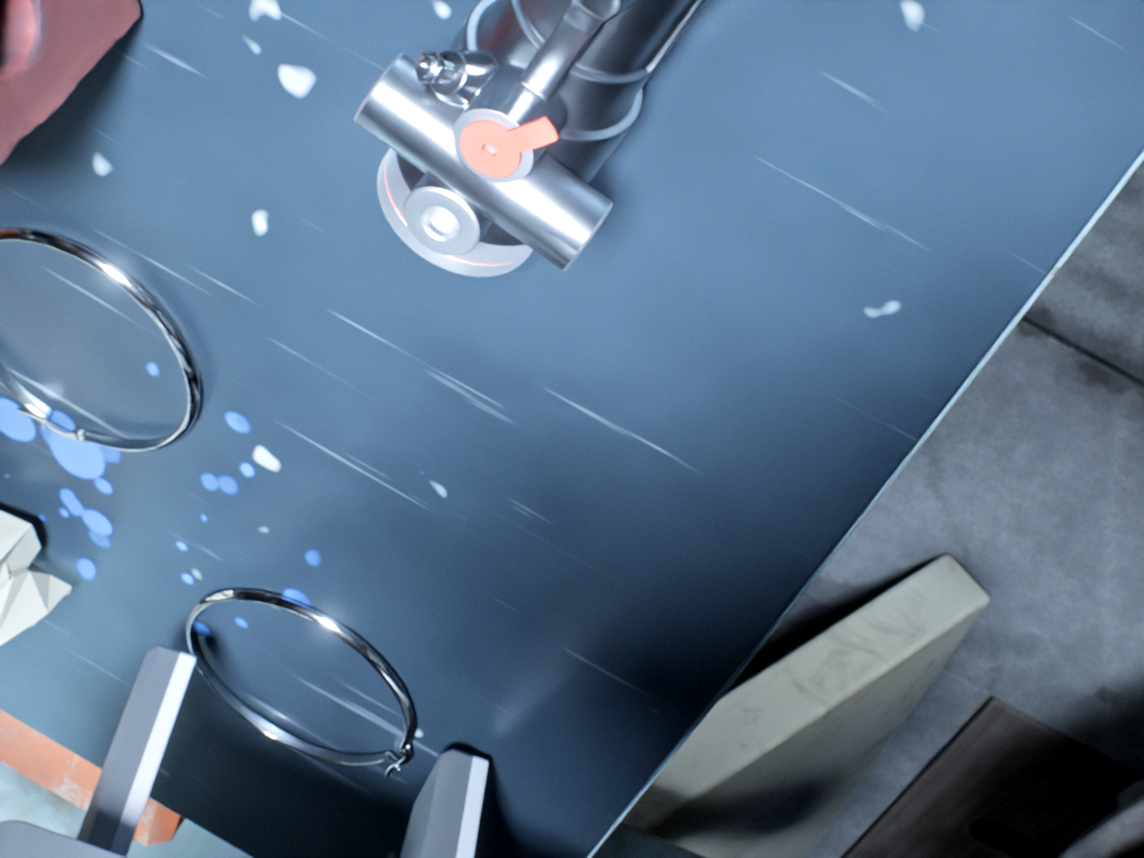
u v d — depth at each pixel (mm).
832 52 247
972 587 1509
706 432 303
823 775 1591
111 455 370
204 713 423
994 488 1465
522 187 241
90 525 388
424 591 360
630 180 274
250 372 336
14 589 386
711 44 253
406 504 344
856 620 1466
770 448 300
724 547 319
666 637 341
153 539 384
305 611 375
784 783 1510
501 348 308
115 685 430
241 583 382
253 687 407
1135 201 1245
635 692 356
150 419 357
